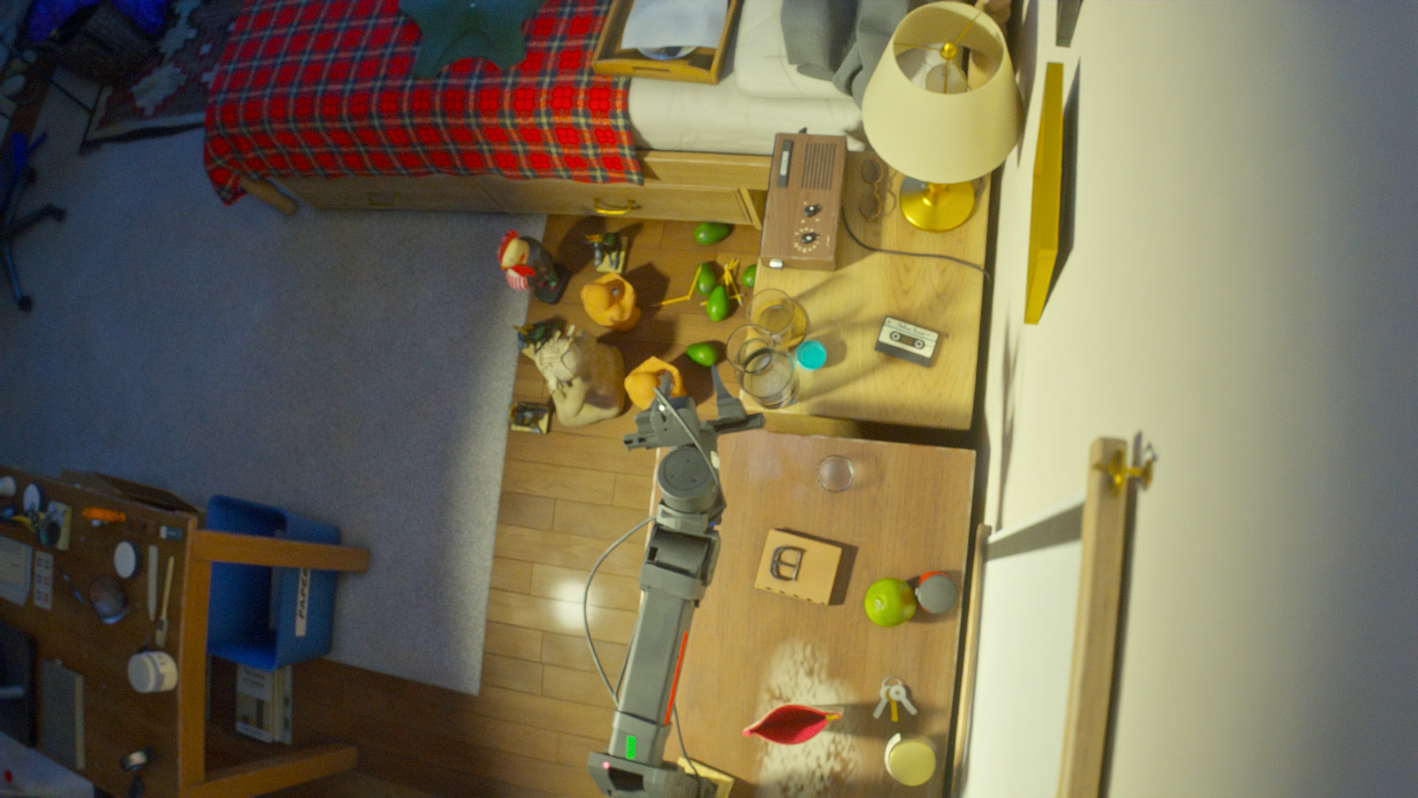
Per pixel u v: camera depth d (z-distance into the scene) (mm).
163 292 2380
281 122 1875
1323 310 256
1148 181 505
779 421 1861
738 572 1392
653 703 938
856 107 1835
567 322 2353
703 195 2180
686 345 2343
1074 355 724
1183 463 394
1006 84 1230
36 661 1394
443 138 1925
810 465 1421
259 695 2082
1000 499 1218
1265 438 297
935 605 1207
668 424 1011
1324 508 244
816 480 1417
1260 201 317
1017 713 706
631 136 1897
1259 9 319
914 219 1688
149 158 2474
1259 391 307
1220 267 363
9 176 2428
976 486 1702
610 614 2219
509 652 2199
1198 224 399
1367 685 202
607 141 1922
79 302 2380
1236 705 290
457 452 2286
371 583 2221
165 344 2347
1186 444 392
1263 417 301
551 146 1939
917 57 1743
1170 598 389
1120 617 477
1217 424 351
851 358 1656
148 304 2373
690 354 2294
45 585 1424
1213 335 366
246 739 2136
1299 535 259
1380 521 209
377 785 2125
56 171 2483
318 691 2169
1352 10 235
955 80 1263
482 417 2303
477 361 2330
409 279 2374
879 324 1667
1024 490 966
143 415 2305
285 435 2294
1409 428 199
